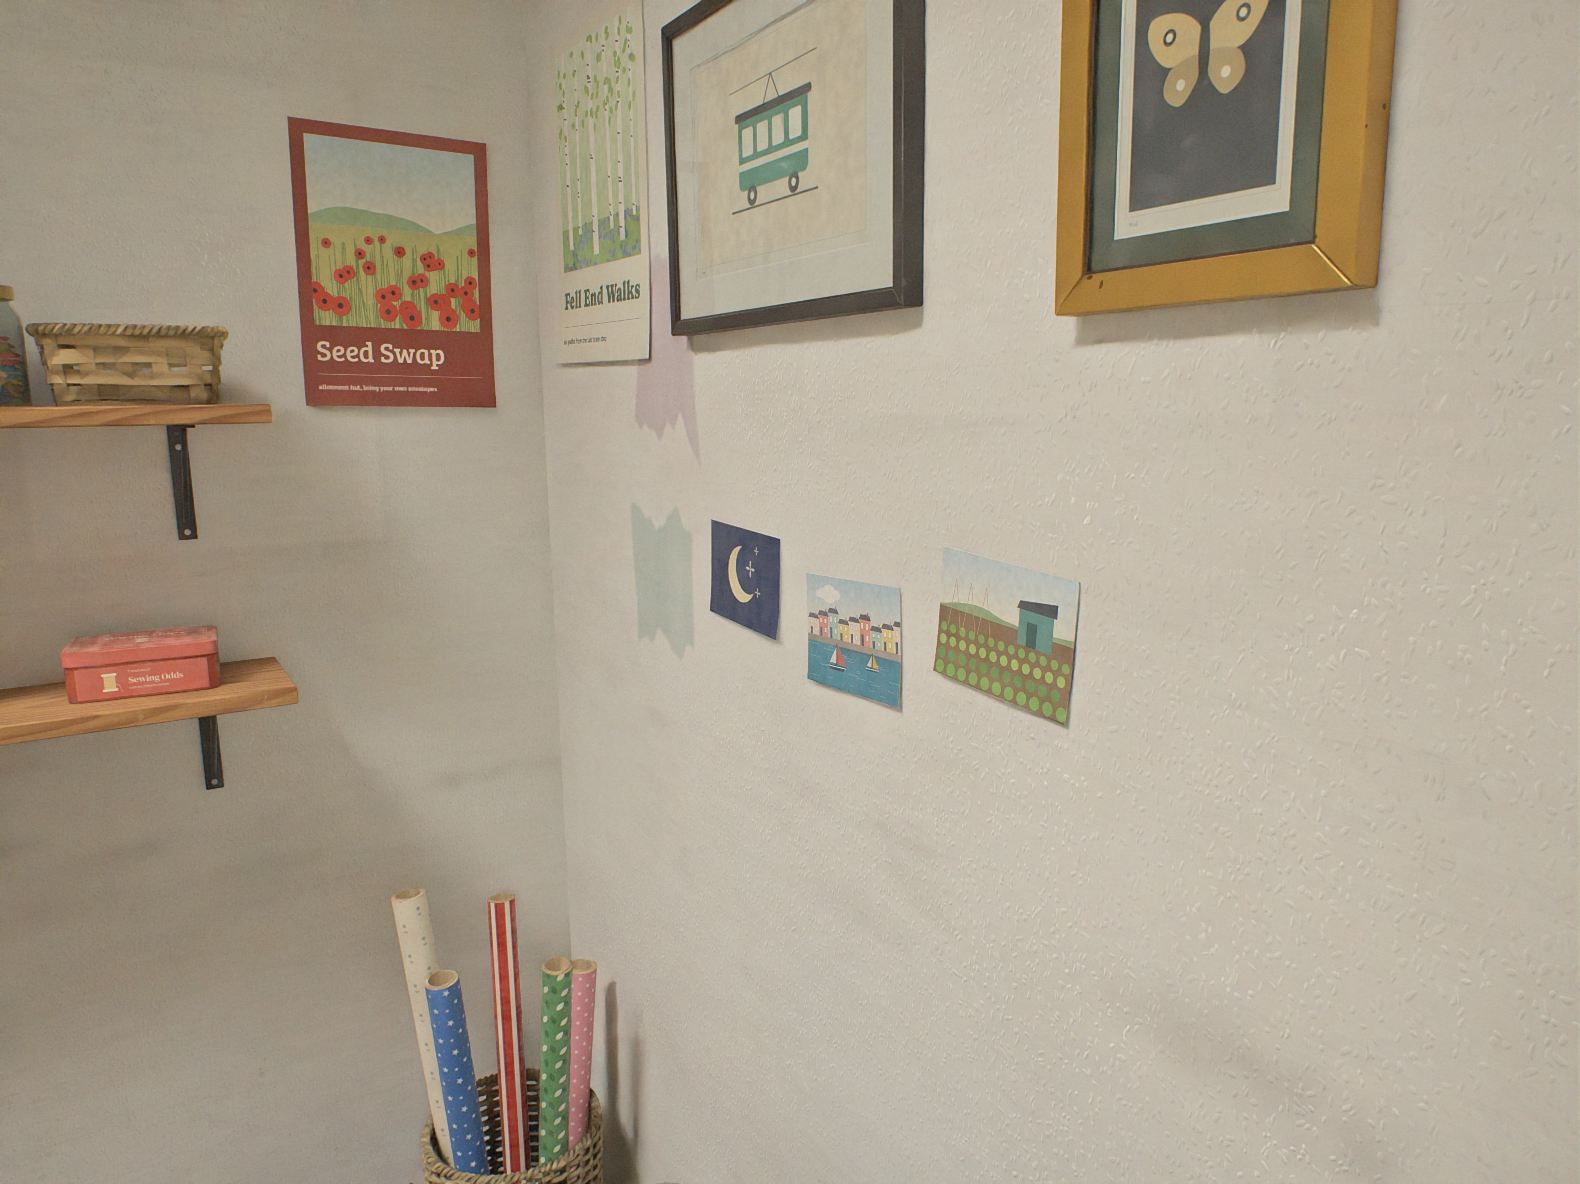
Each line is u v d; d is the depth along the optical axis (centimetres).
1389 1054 61.1
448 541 161.6
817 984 114.0
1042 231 76.8
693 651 130.8
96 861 143.5
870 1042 106.4
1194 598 69.1
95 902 144.1
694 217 116.4
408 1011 168.3
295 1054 160.3
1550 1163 54.5
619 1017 165.1
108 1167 149.3
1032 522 80.5
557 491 164.8
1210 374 66.4
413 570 159.5
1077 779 79.3
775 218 103.4
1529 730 53.3
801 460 106.3
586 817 168.5
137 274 136.9
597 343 144.3
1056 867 82.1
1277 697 64.8
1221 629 67.6
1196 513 68.3
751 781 121.7
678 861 140.8
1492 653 54.3
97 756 141.9
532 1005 179.1
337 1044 163.3
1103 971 79.1
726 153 109.8
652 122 125.9
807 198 98.5
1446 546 55.7
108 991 146.3
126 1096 149.3
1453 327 54.3
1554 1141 54.2
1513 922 54.8
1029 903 85.0
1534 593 52.5
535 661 171.2
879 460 95.6
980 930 90.4
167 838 147.5
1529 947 54.3
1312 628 62.4
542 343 163.8
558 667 172.5
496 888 173.1
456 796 167.6
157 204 136.9
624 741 152.3
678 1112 149.3
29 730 120.7
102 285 135.1
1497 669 54.2
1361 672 60.2
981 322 83.0
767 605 114.2
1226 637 67.4
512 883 174.3
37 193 130.5
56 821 140.5
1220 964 70.2
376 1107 167.8
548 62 150.6
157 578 142.6
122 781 143.8
